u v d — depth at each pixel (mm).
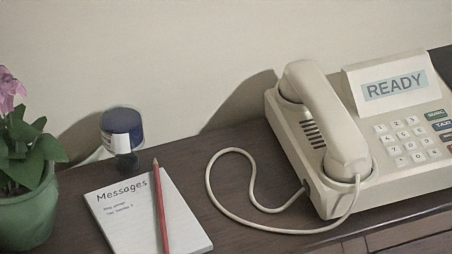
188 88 1381
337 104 1283
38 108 1326
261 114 1444
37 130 1210
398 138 1306
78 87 1327
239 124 1409
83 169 1363
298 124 1333
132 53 1323
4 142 1188
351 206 1245
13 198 1204
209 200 1315
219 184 1333
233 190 1325
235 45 1365
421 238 1264
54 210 1254
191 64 1361
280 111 1352
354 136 1250
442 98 1355
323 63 1427
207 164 1359
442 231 1273
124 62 1327
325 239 1262
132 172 1352
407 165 1275
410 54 1366
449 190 1309
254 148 1376
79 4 1261
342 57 1431
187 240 1260
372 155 1289
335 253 1240
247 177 1340
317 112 1278
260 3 1340
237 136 1393
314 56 1415
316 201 1276
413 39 1452
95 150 1391
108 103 1355
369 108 1340
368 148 1298
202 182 1337
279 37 1380
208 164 1353
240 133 1397
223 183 1334
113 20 1288
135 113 1322
